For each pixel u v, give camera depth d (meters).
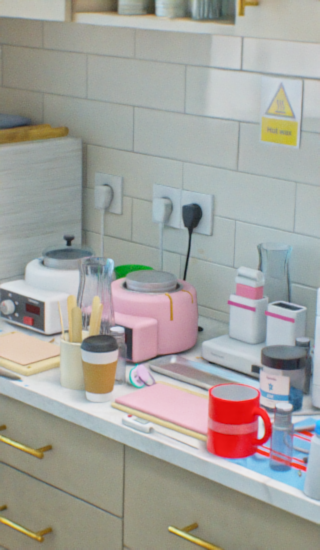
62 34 2.772
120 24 2.241
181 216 2.595
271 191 2.425
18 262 2.670
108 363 2.078
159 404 2.054
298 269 2.411
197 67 2.505
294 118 2.349
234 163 2.480
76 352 2.141
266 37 1.986
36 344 2.350
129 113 2.665
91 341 2.089
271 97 2.380
